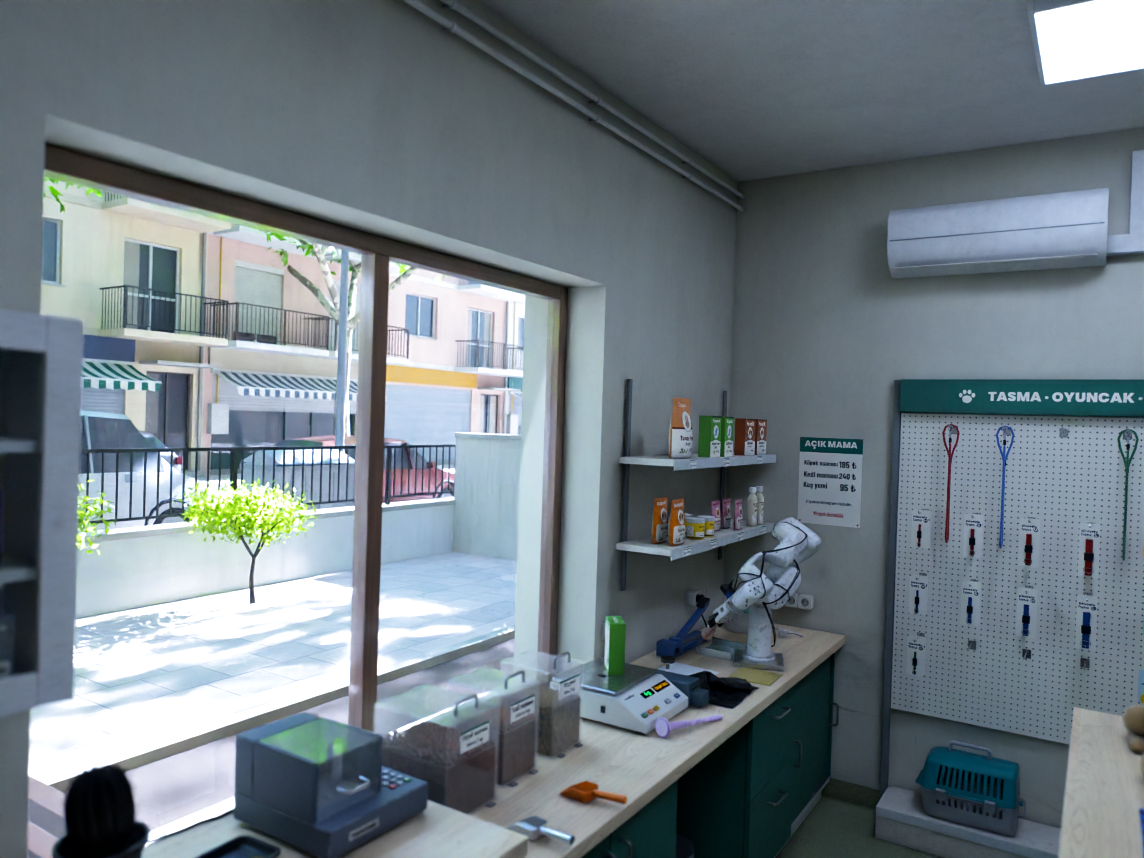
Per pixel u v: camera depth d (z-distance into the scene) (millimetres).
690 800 3092
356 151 2106
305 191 1977
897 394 3791
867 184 3912
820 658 3564
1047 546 3473
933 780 3503
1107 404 3329
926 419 3732
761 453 3981
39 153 1484
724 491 4244
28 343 1267
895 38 2644
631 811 2133
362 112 2119
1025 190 3556
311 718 1862
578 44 2757
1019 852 3305
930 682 3714
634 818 2213
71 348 1320
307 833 1631
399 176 2236
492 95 2559
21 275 1466
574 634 3237
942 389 3661
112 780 1420
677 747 2502
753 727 2971
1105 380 3334
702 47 2751
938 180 3744
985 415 3603
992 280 3622
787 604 4055
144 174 1819
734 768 2999
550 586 3234
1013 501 3542
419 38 2283
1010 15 2476
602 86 3098
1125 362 3358
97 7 1560
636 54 2819
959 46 2685
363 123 2123
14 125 1449
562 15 2563
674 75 2979
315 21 1985
